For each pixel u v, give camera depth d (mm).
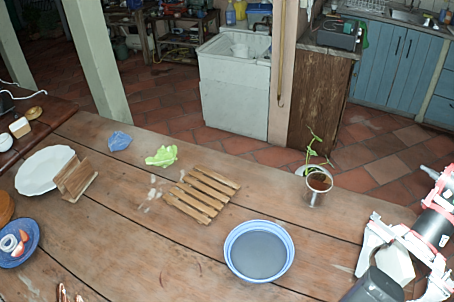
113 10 3058
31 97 1446
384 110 2472
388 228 362
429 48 1869
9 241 748
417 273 1316
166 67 3375
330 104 1756
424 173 1865
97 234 778
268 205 834
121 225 801
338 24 1573
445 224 304
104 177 954
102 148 1073
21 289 632
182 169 965
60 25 5051
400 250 560
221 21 3243
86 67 1902
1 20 2206
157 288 655
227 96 2112
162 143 1074
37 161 1018
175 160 1000
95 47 1778
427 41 1844
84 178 902
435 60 1899
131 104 2771
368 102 2507
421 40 1866
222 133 2335
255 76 1886
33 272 676
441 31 1755
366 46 1912
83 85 3211
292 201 839
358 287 323
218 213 823
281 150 2145
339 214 790
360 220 767
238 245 737
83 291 644
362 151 2086
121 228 793
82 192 896
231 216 813
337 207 809
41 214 834
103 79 1939
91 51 1764
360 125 2329
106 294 640
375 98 2396
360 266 364
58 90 3190
